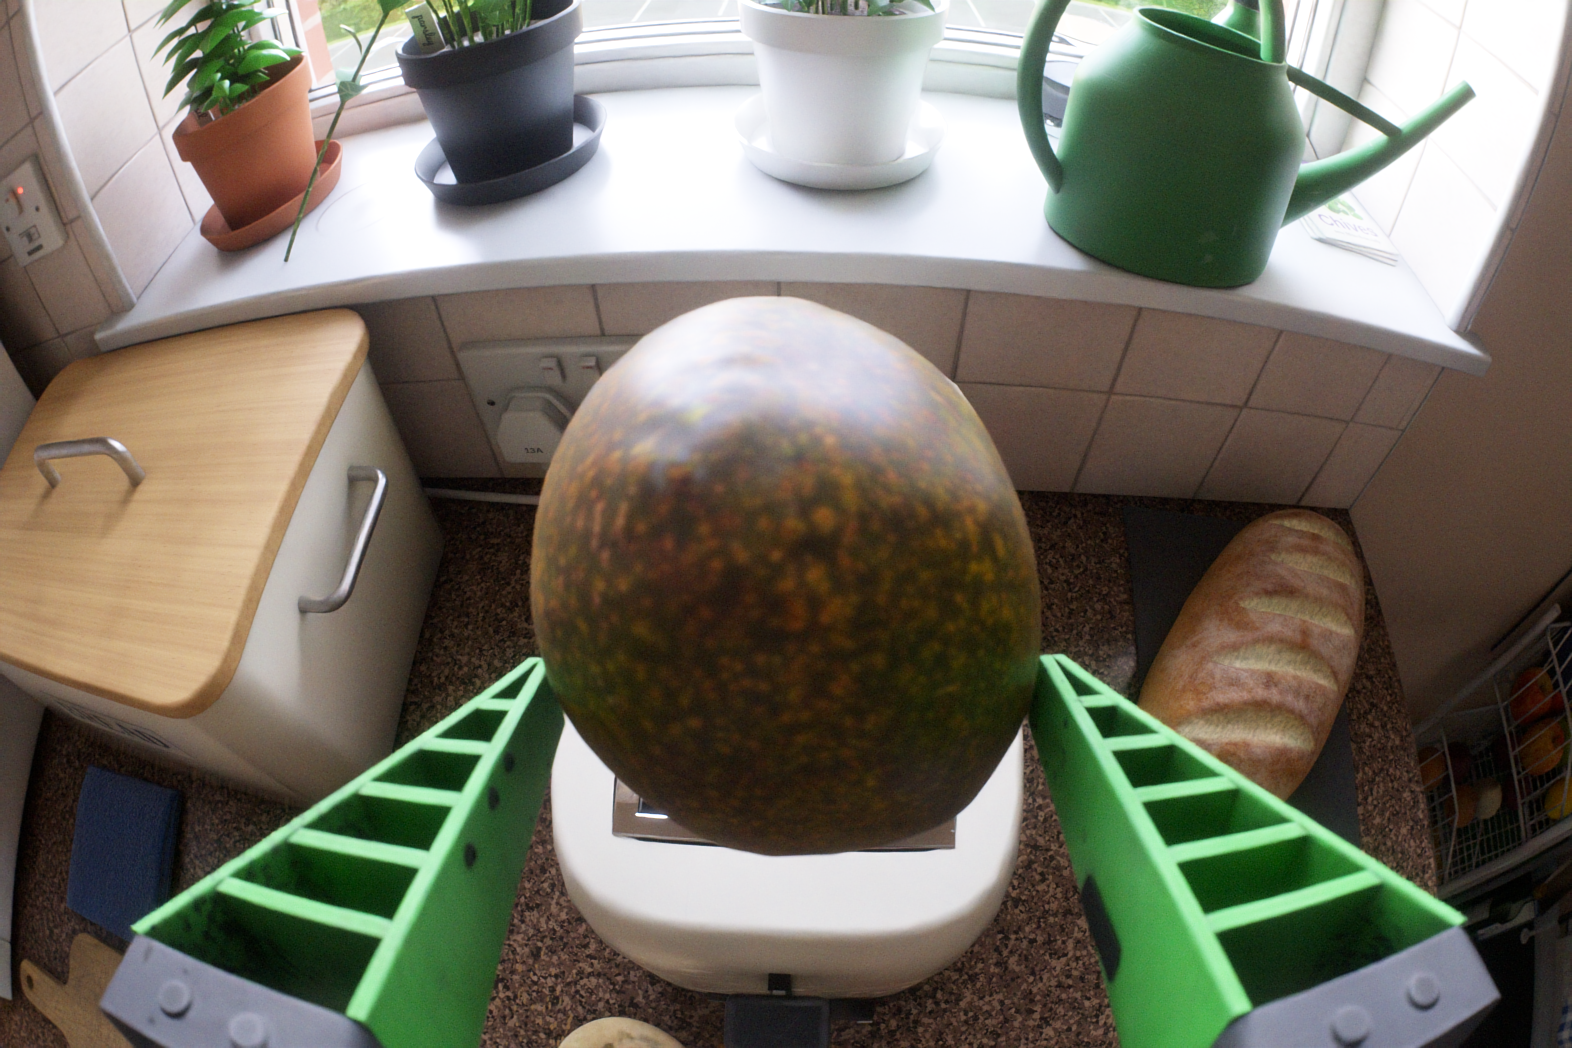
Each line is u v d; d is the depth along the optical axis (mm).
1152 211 330
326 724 351
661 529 80
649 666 82
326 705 352
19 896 313
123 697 245
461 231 389
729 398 84
